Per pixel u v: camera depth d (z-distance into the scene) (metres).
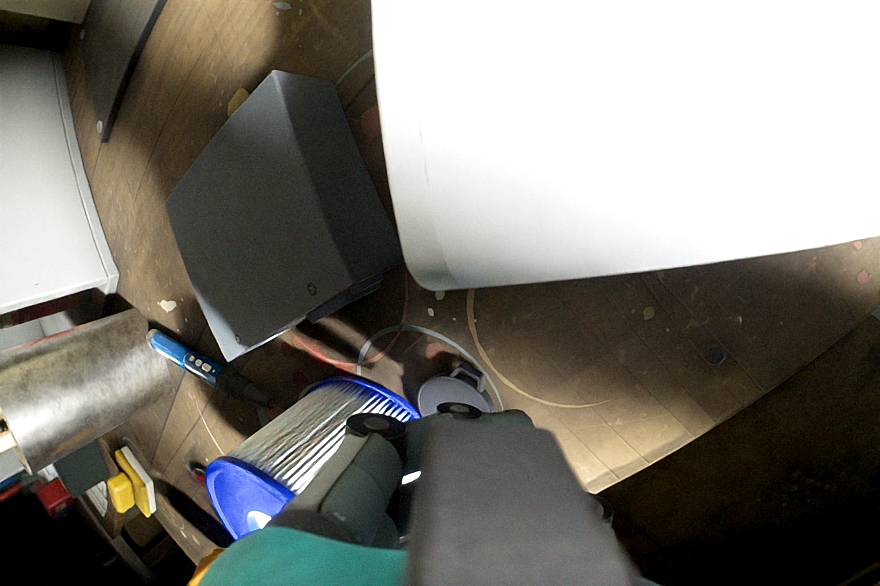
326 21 0.148
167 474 0.214
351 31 0.148
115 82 0.151
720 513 1.179
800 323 0.155
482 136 0.060
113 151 0.167
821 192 0.055
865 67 0.053
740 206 0.057
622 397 0.162
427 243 0.063
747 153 0.056
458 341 0.163
